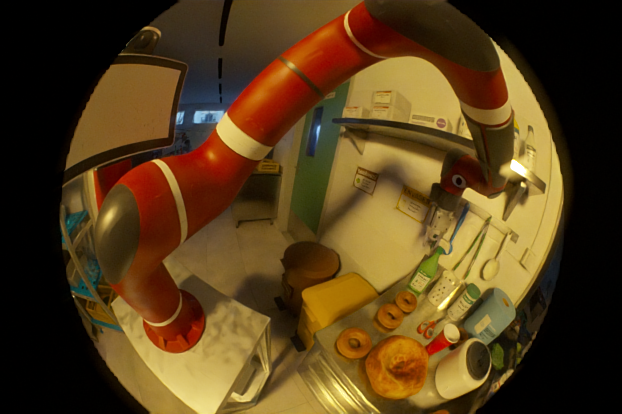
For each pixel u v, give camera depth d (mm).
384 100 616
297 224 2227
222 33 763
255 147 215
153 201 112
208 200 203
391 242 912
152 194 111
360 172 1079
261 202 2324
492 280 357
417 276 577
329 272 1017
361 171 1070
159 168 126
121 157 92
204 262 1552
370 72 824
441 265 622
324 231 1513
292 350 968
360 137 962
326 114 1501
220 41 932
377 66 755
